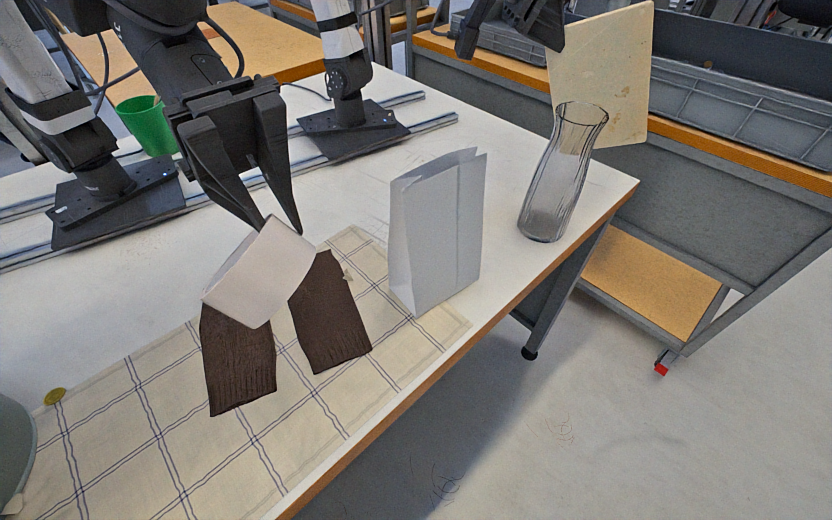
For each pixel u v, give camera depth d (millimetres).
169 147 744
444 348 454
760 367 1226
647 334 1313
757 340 1294
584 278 1313
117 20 258
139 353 452
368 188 677
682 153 840
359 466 1034
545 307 1032
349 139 746
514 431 1094
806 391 1170
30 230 606
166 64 254
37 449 379
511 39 1079
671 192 914
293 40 1236
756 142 749
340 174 708
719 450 1055
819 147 685
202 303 497
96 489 354
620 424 1105
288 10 1567
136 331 474
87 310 497
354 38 647
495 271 539
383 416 400
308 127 761
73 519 338
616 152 964
